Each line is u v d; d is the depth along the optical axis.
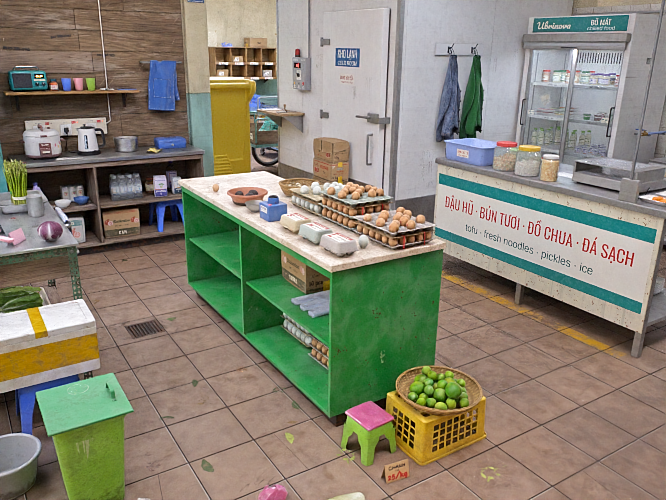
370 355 2.725
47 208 3.362
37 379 2.567
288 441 2.658
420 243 2.714
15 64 4.650
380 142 5.552
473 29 5.611
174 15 5.186
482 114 5.981
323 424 2.781
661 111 5.604
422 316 2.840
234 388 3.061
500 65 5.927
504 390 3.091
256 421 2.795
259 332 3.448
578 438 2.716
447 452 2.598
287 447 2.618
